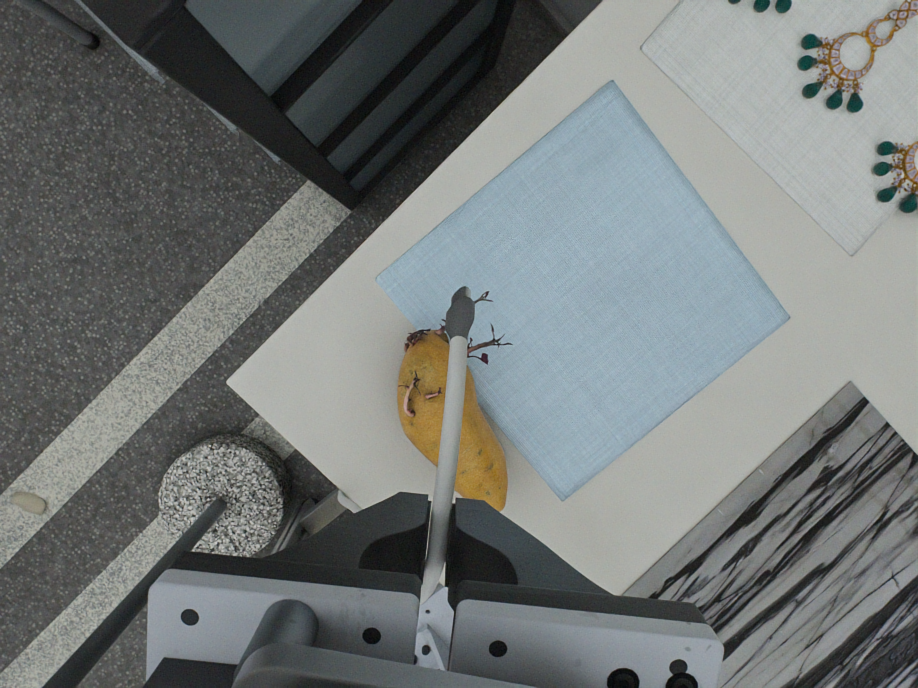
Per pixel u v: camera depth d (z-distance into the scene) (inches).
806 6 15.20
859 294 16.18
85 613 49.04
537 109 15.29
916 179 15.70
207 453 44.81
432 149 45.87
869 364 16.42
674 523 16.74
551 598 4.03
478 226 15.51
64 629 49.13
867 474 16.73
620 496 16.58
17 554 48.28
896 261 16.12
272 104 19.26
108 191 45.30
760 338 16.15
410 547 5.79
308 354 15.79
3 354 46.40
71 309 46.20
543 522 16.58
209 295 46.46
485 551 5.61
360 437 16.10
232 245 46.12
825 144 15.61
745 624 17.12
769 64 15.32
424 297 15.67
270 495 45.29
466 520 6.11
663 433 16.42
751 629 17.14
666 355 16.10
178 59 13.41
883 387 16.52
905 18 15.03
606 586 16.88
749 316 16.07
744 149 15.55
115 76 44.37
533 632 3.77
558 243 15.65
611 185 15.52
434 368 14.25
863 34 15.34
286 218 46.01
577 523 16.63
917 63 15.47
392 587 3.96
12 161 44.78
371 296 15.68
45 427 47.18
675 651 3.78
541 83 15.22
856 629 17.27
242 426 47.78
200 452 44.89
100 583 48.79
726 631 17.12
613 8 15.08
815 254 16.01
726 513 16.71
